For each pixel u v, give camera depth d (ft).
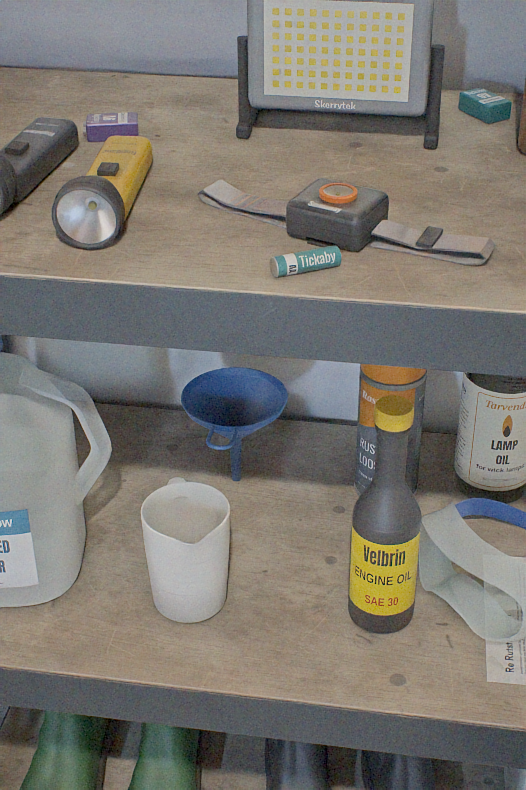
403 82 3.246
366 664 3.542
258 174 3.243
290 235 2.920
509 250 2.870
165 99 3.714
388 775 4.580
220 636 3.638
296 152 3.366
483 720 3.366
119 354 4.601
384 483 3.387
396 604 3.569
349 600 3.671
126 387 4.680
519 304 2.657
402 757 4.558
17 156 3.127
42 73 3.914
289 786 4.634
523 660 3.551
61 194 2.803
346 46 3.217
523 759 3.404
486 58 3.757
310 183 3.193
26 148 3.156
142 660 3.559
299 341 2.755
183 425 4.546
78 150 3.385
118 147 3.174
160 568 3.560
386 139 3.441
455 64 3.785
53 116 3.600
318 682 3.485
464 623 3.679
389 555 3.455
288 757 4.614
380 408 3.276
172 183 3.197
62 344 4.618
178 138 3.454
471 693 3.448
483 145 3.402
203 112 3.622
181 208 3.070
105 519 4.093
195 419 3.981
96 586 3.821
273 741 4.762
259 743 5.153
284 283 2.741
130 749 5.130
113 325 2.811
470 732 3.377
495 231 2.954
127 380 4.661
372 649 3.591
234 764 5.063
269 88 3.315
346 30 3.193
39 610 3.733
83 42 3.948
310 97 3.313
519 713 3.386
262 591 3.799
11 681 3.566
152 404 4.701
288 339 2.756
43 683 3.548
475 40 3.734
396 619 3.607
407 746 3.450
